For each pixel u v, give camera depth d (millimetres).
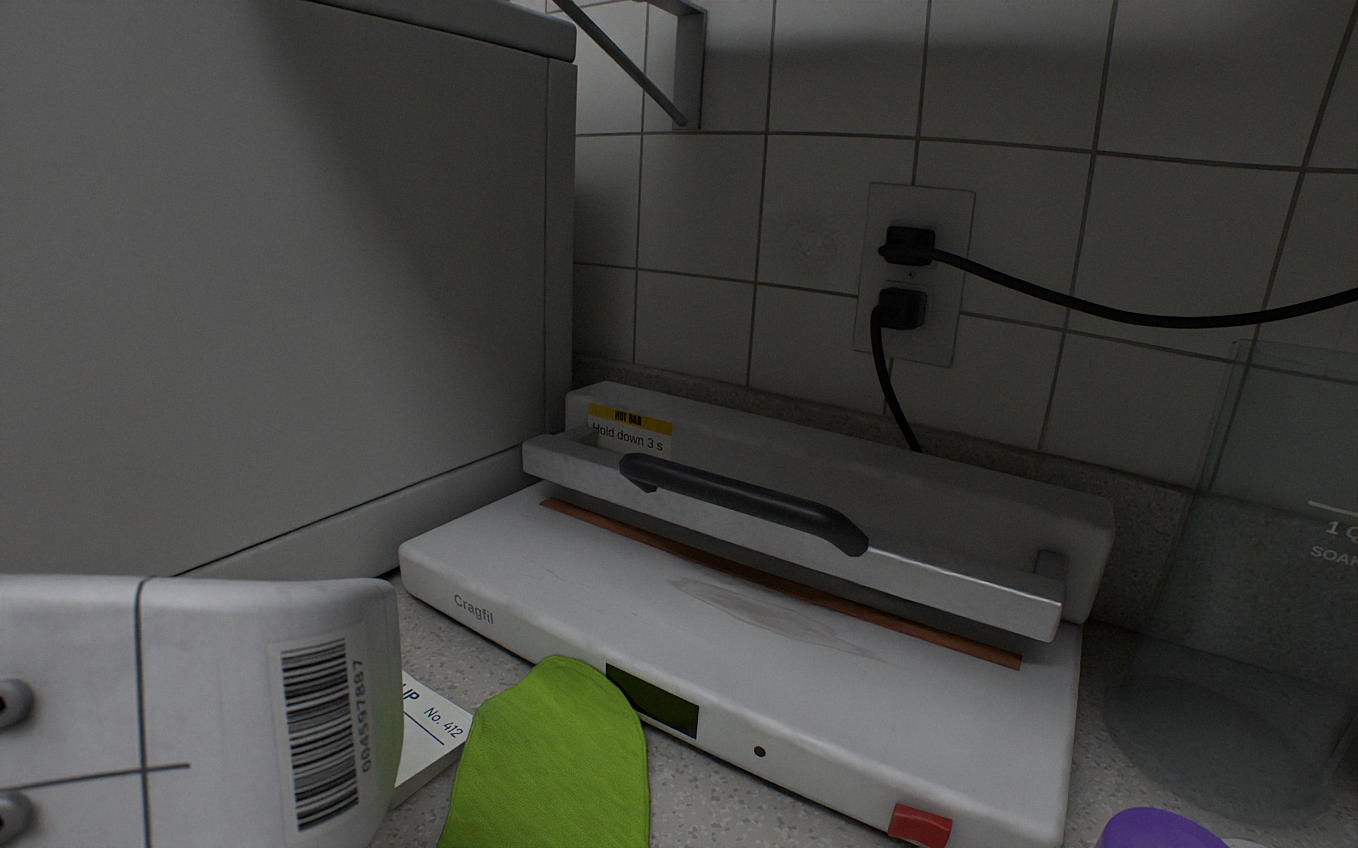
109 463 248
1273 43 282
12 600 75
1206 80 300
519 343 453
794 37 415
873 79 397
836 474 375
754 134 451
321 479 344
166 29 228
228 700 85
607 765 276
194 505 284
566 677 310
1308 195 290
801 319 471
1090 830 244
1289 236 299
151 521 268
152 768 79
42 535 231
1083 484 380
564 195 455
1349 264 288
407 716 281
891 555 303
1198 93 304
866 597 347
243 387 295
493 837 234
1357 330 293
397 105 327
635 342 555
